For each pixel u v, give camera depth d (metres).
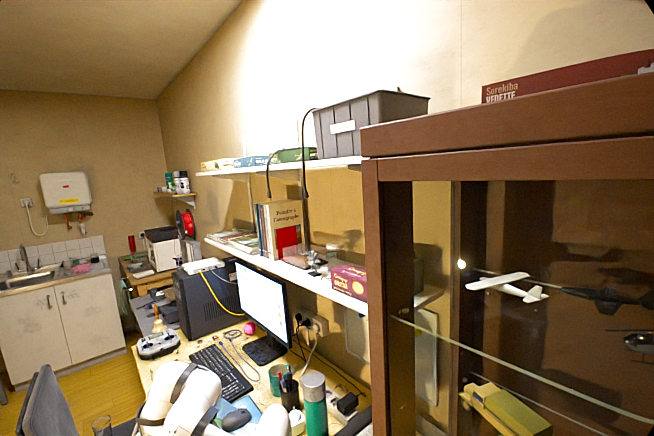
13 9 1.359
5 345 2.281
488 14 0.668
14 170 2.601
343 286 0.869
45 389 1.128
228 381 1.261
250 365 1.385
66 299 2.501
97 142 2.954
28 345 2.371
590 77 0.354
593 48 0.544
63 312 2.495
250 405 1.145
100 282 2.640
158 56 2.094
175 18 1.609
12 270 2.642
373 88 0.953
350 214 1.132
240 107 1.701
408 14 0.818
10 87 2.466
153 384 0.726
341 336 1.300
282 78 1.334
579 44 0.558
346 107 0.738
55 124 2.746
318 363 1.372
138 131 3.165
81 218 2.812
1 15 1.379
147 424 0.730
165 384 0.713
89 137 2.911
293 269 1.120
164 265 2.516
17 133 2.591
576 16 0.554
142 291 2.393
